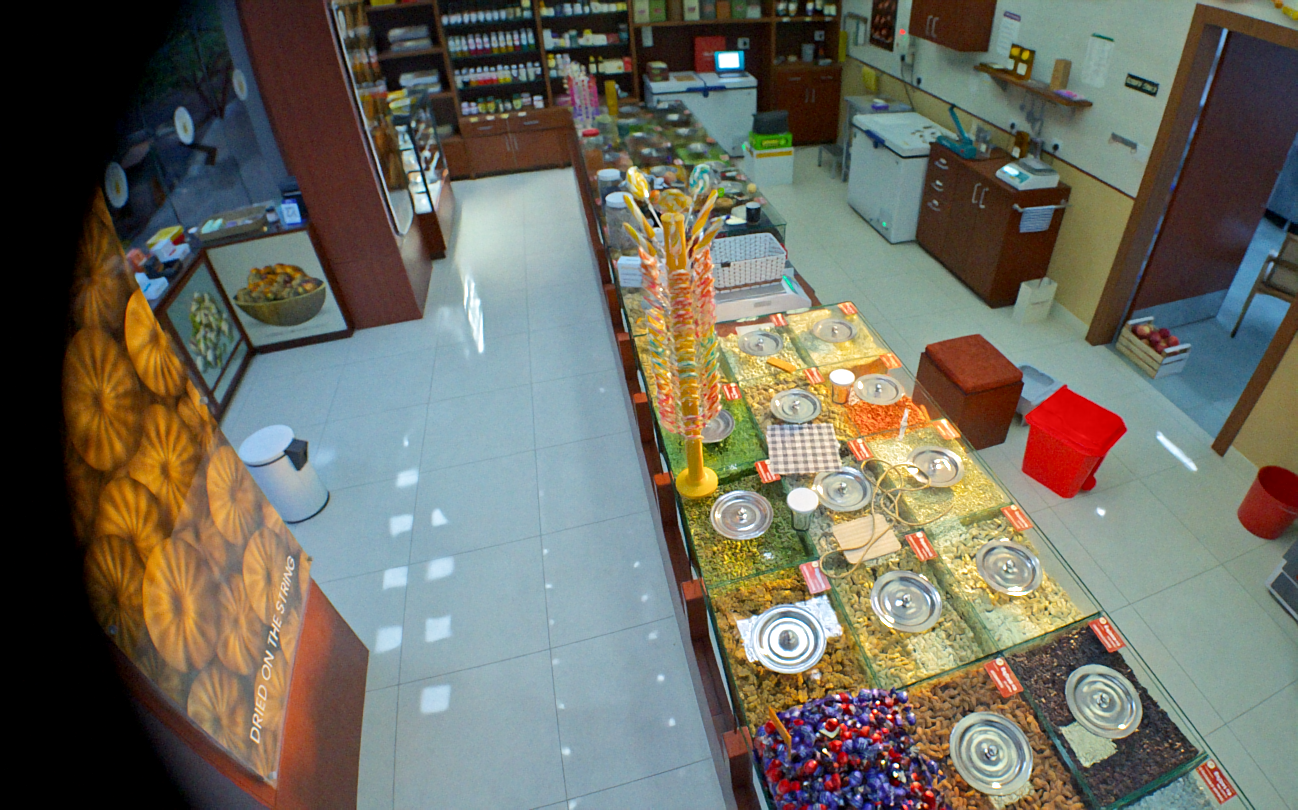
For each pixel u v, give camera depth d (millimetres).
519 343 4098
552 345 4088
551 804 2001
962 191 4539
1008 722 1393
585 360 3967
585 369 3894
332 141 3436
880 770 1163
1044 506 3103
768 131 6069
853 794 1147
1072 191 4128
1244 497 3040
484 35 5739
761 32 6842
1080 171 4019
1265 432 3115
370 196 3704
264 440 2698
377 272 4002
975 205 4427
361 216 3755
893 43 5832
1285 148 3727
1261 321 4599
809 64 6942
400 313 4228
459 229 5469
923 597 1665
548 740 2171
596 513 3004
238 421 3427
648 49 6573
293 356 3943
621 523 2961
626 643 2487
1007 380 3128
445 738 2148
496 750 2130
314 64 3158
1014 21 4258
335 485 3077
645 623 2559
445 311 4393
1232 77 3175
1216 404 3774
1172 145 3356
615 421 3523
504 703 2268
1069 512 3075
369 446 3309
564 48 6289
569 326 4268
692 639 1754
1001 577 1717
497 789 2025
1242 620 2583
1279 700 2283
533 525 2936
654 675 2386
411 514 2956
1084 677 1484
